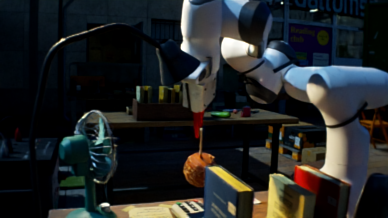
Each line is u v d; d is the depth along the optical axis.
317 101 0.817
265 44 0.873
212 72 0.774
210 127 6.767
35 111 0.544
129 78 5.511
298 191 0.502
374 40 5.661
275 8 9.701
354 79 0.797
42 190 0.977
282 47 1.090
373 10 5.621
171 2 8.372
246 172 3.130
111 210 0.817
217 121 2.423
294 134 4.414
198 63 0.651
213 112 2.581
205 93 0.808
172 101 2.373
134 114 2.361
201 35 0.712
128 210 0.871
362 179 0.831
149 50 8.321
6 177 0.939
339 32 11.939
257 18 0.729
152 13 8.250
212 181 0.521
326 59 10.342
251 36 0.746
